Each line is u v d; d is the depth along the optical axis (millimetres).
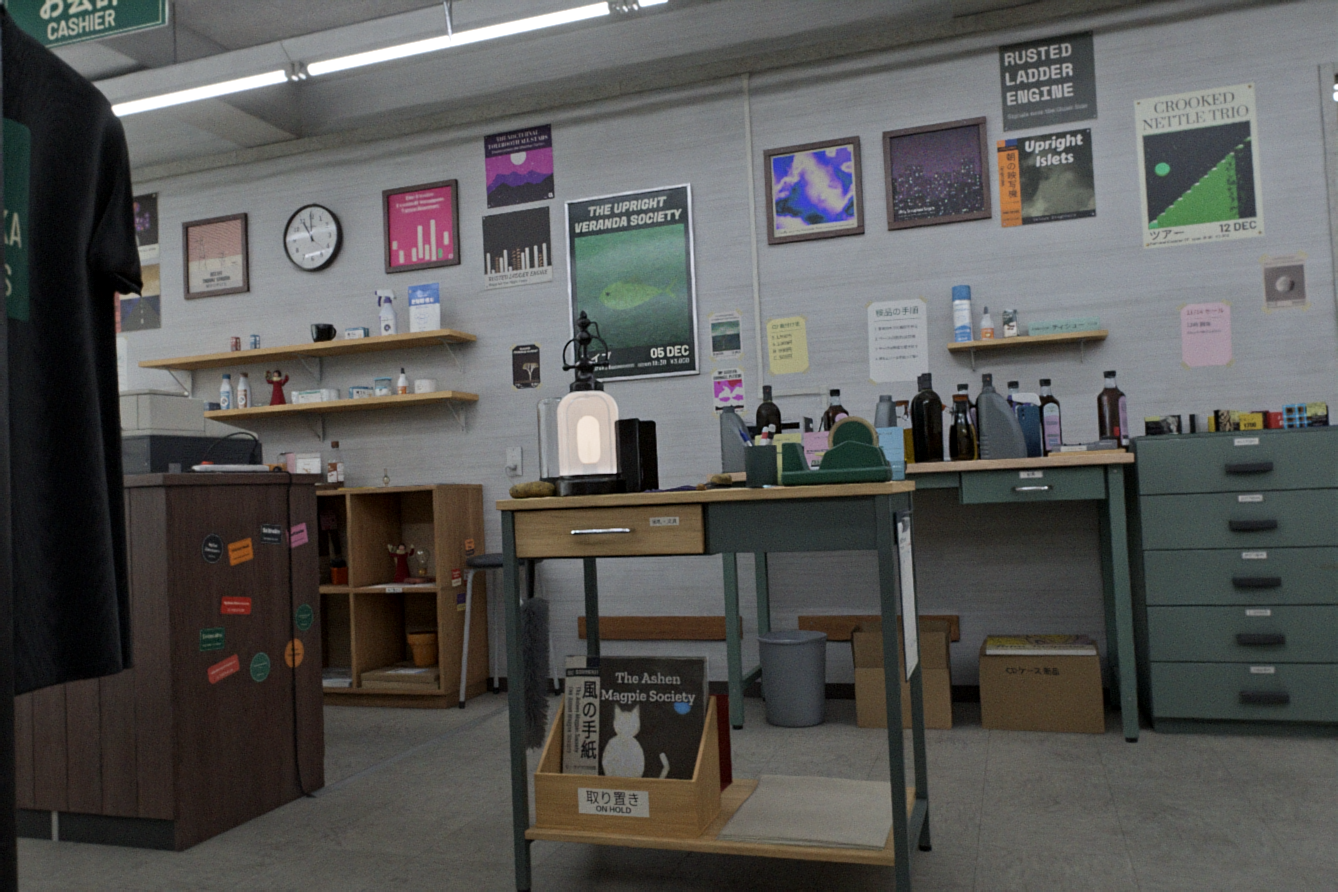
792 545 1919
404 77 4475
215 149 4800
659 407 4059
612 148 4150
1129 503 3380
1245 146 3411
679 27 4069
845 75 3850
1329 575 2953
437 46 3438
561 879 2151
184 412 2774
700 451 4001
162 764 2436
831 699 3806
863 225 3796
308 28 4081
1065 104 3594
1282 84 3382
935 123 3721
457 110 4358
